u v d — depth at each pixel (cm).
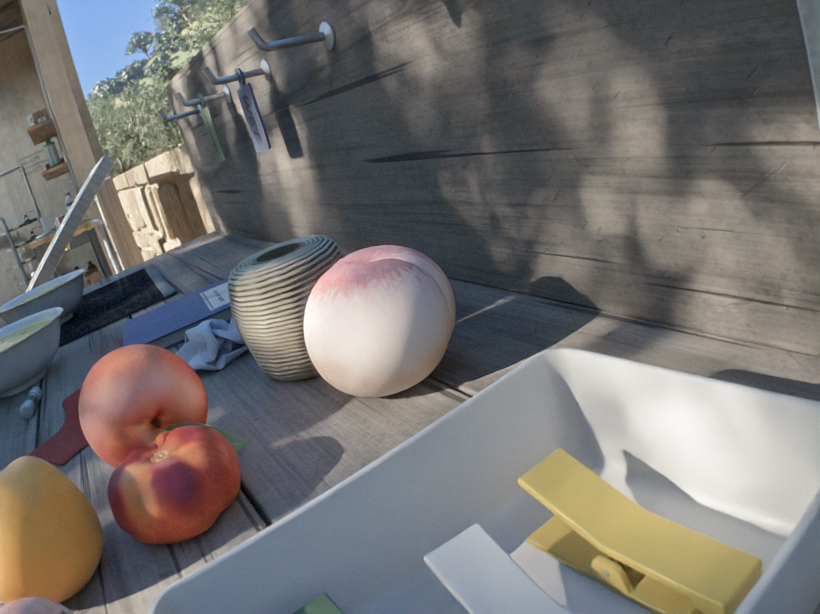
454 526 21.8
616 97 30.0
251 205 91.3
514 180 39.7
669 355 30.8
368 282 32.3
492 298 45.4
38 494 23.7
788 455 16.4
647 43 26.9
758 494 17.9
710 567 15.5
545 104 34.4
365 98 50.8
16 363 55.5
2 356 54.0
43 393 55.7
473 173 43.0
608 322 36.3
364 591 19.8
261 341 39.8
